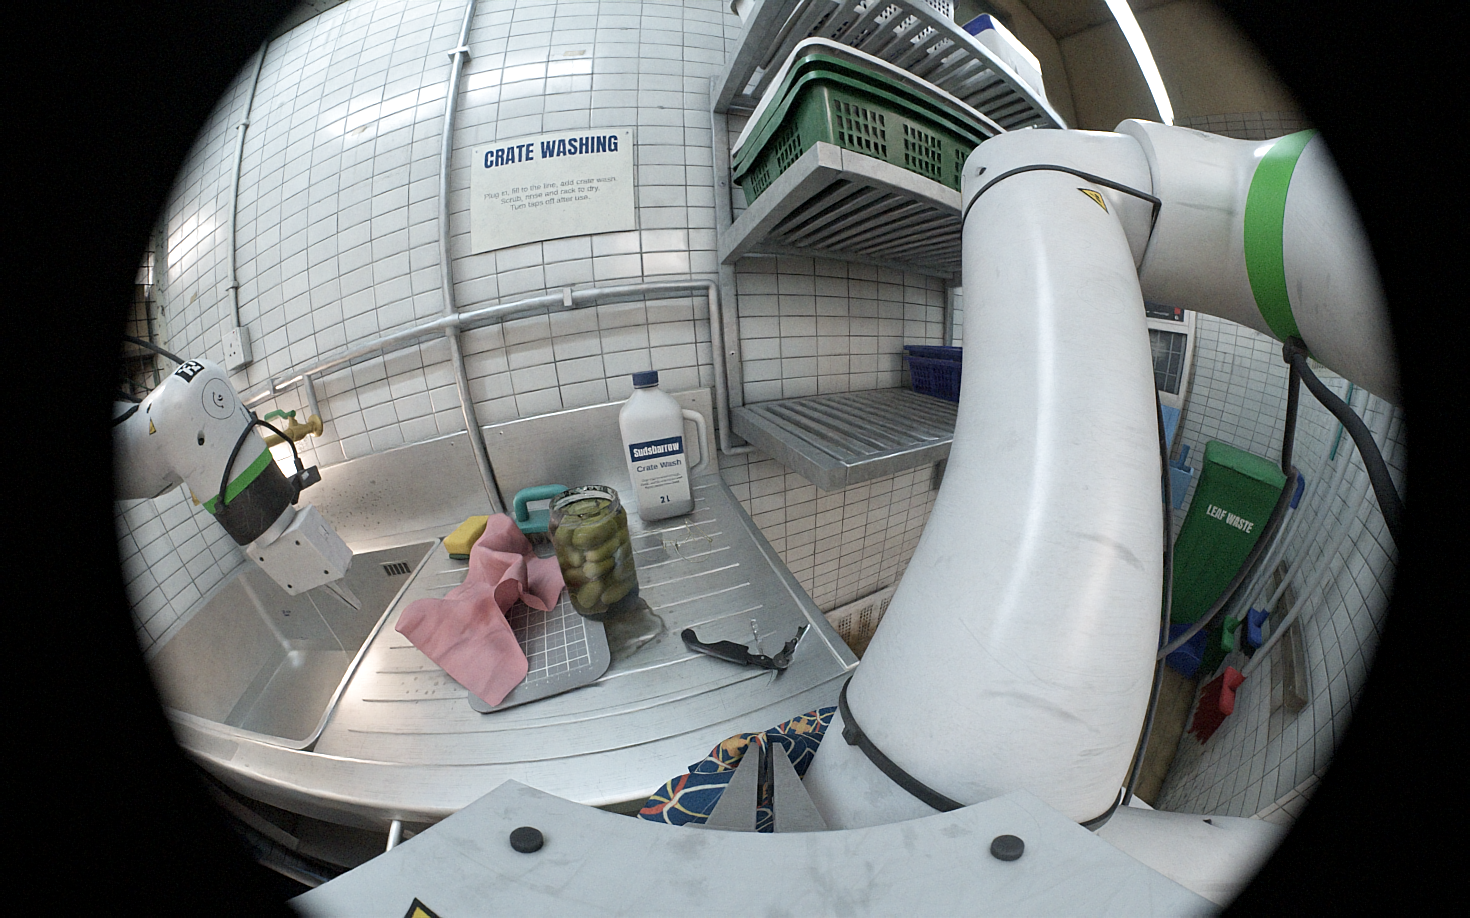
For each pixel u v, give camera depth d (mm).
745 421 641
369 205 289
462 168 359
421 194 340
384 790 99
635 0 308
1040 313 93
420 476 500
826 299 748
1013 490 86
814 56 225
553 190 453
